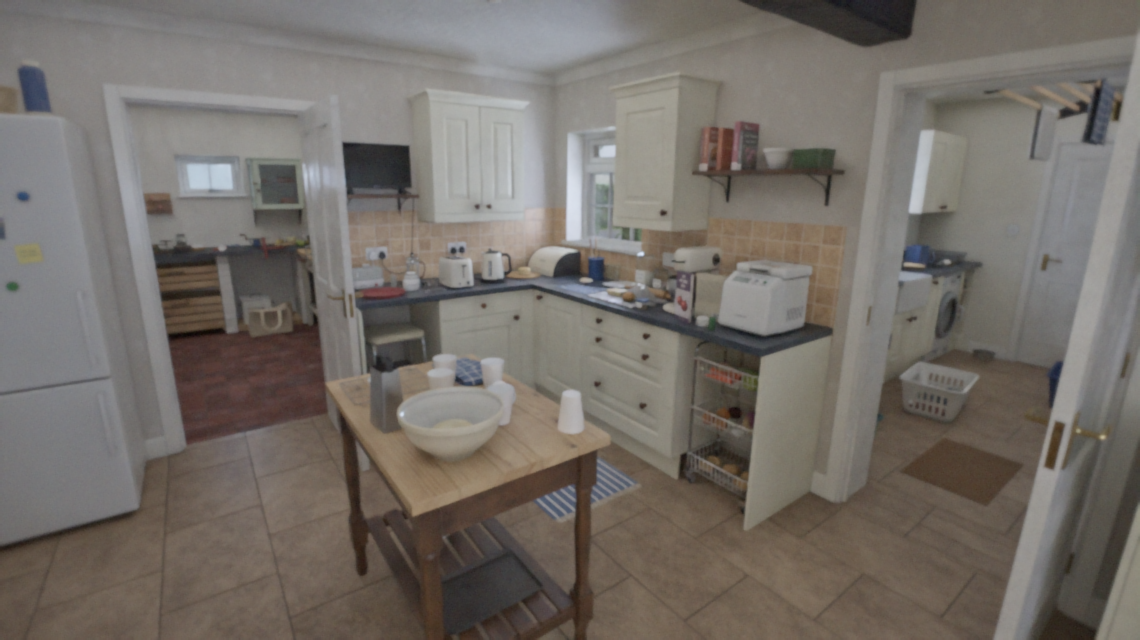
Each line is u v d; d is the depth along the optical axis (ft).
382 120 11.134
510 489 4.683
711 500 8.672
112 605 6.293
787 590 6.705
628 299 9.689
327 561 7.150
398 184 11.181
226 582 6.724
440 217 11.244
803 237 8.517
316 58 10.170
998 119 15.462
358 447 9.411
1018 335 15.705
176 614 6.191
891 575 6.963
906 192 7.859
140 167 17.110
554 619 5.361
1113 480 5.767
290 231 20.182
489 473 4.390
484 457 4.651
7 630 5.874
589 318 10.426
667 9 8.325
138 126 16.876
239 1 8.024
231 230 19.006
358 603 6.430
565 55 11.321
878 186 7.433
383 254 11.586
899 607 6.417
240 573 6.889
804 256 8.546
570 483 5.122
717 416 8.396
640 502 8.605
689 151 9.378
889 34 6.770
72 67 8.139
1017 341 15.760
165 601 6.383
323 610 6.310
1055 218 14.694
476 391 5.089
